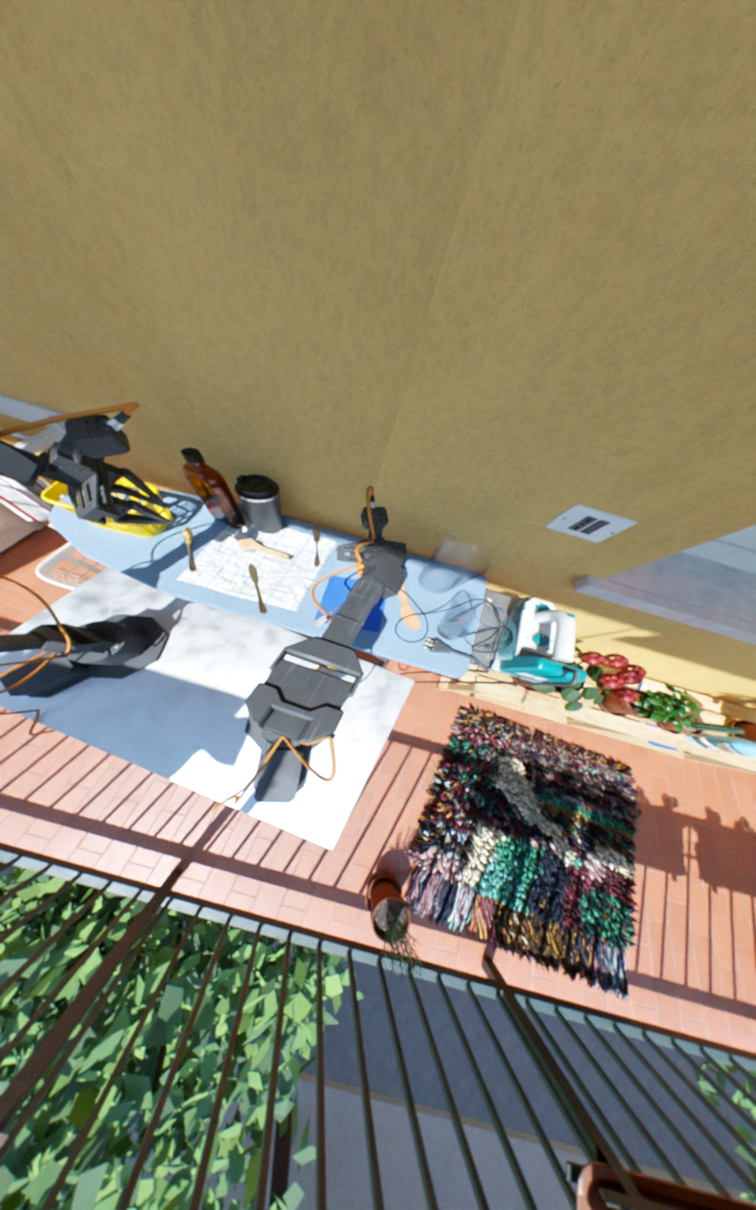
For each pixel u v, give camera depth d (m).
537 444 0.378
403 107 0.189
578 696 0.785
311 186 0.230
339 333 0.320
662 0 0.145
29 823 0.938
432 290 0.267
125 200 0.267
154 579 0.552
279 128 0.209
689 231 0.203
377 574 0.380
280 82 0.193
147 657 0.626
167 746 0.559
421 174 0.211
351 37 0.173
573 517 0.473
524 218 0.217
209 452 0.576
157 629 0.660
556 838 1.120
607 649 0.987
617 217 0.206
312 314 0.311
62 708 0.563
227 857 0.971
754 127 0.167
